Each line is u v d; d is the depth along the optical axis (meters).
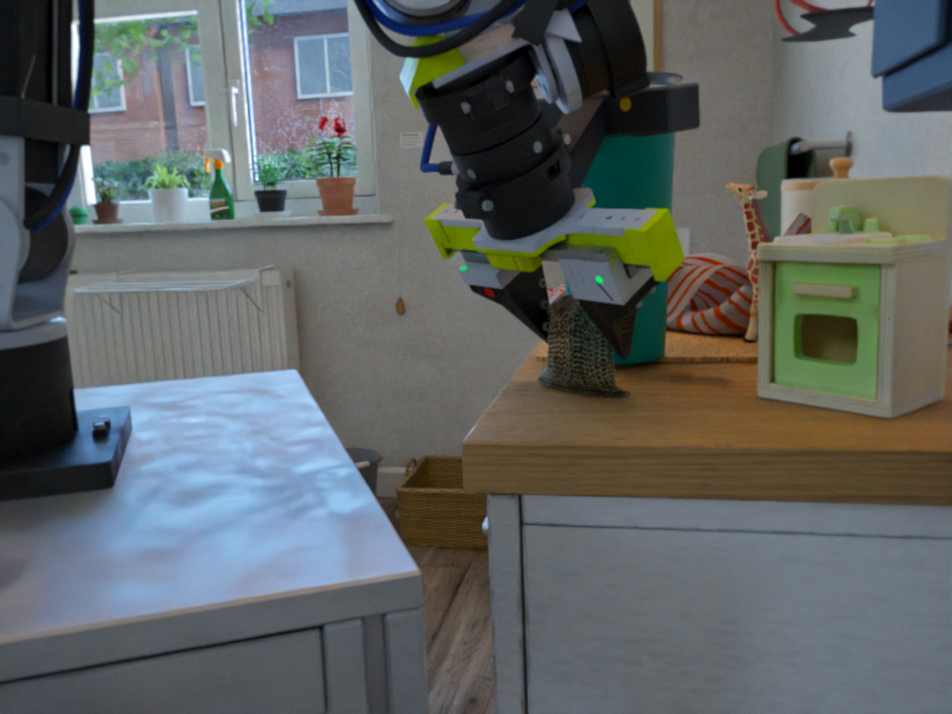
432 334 2.715
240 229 2.776
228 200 2.764
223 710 0.328
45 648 0.303
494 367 2.695
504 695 0.496
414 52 0.444
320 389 2.820
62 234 0.501
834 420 0.473
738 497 0.438
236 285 2.494
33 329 0.474
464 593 2.100
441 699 1.652
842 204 0.534
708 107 2.443
